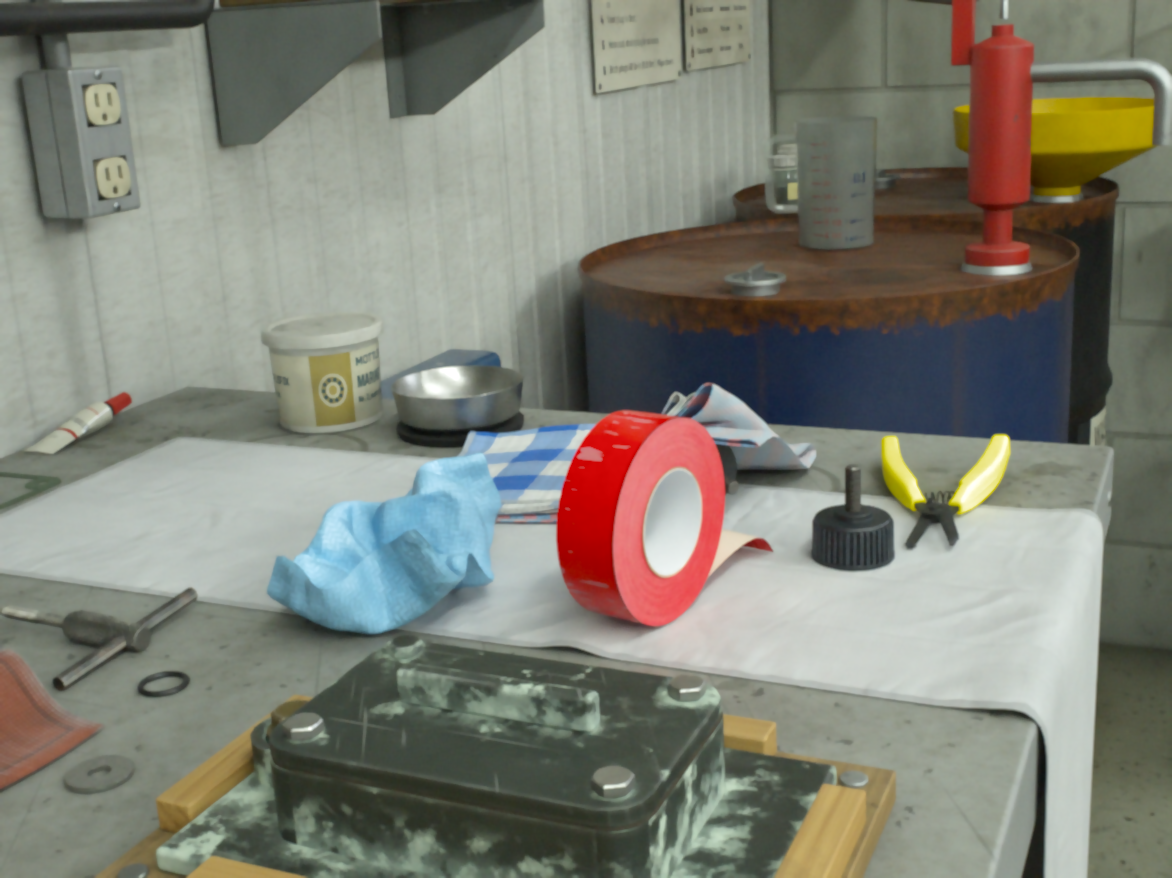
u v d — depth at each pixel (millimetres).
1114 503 2555
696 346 1504
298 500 840
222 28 1159
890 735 534
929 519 736
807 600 658
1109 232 2096
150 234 1125
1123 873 1949
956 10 1570
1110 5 2335
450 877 425
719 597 667
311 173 1317
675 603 642
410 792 422
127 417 1052
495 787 411
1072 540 707
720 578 689
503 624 650
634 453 601
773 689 576
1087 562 689
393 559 634
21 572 749
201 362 1196
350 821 435
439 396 1001
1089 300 2073
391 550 631
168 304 1154
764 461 817
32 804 520
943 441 885
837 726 543
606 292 1591
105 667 631
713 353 1494
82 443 990
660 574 627
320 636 651
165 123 1136
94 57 1061
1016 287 1477
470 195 1596
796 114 2594
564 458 862
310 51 1132
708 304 1477
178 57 1144
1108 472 824
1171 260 2404
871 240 1835
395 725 451
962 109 2205
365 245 1408
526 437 912
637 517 607
